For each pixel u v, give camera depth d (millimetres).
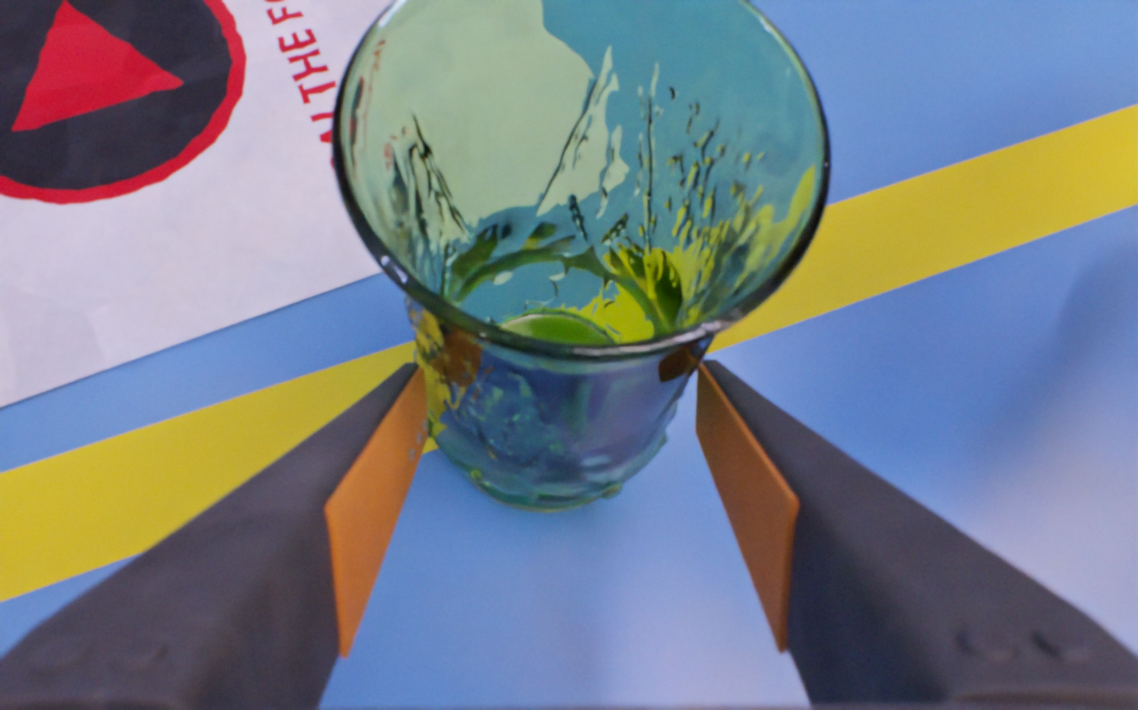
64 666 77
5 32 317
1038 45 348
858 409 287
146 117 308
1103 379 297
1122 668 76
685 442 279
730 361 290
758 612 261
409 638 252
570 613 257
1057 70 344
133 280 285
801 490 117
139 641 80
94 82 312
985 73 341
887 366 293
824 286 303
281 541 102
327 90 317
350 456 132
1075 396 294
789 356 292
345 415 151
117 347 276
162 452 267
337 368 280
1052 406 292
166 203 296
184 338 279
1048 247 314
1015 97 338
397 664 249
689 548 267
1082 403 293
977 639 78
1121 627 267
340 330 285
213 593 89
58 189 296
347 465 129
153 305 282
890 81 337
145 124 307
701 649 256
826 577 103
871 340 296
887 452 282
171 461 266
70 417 269
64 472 263
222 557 97
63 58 315
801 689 254
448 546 262
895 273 306
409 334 286
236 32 324
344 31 327
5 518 257
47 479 262
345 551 121
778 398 287
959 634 80
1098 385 296
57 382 271
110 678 76
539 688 250
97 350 275
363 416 151
